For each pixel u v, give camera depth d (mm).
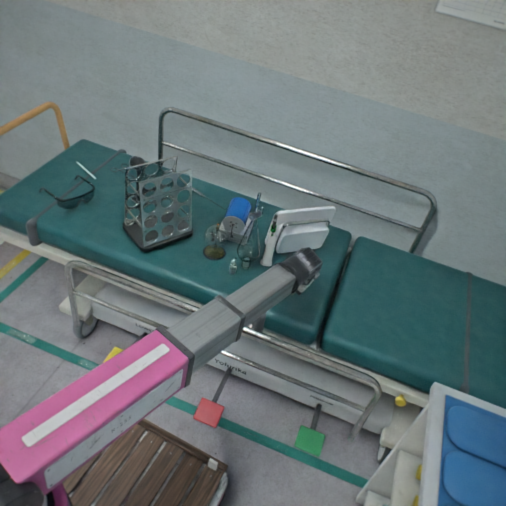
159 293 1564
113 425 847
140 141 2159
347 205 1870
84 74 2042
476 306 1681
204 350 1003
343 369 1465
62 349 1994
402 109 1674
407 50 1555
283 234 1629
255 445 1825
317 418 1690
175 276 1563
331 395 1576
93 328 2088
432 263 1818
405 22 1508
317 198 2020
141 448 1481
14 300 2137
